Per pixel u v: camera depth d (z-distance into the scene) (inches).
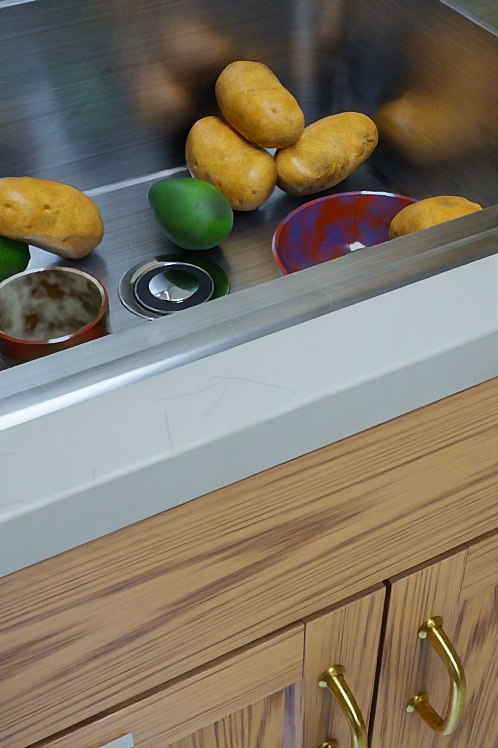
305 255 33.97
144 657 23.71
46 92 35.78
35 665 21.97
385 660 29.47
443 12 33.62
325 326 21.99
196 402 20.37
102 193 38.63
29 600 20.64
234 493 21.72
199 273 35.06
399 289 22.87
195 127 37.70
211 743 27.91
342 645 27.77
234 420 20.01
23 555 19.12
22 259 34.35
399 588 27.41
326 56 39.50
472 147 34.19
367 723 31.36
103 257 35.78
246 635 25.21
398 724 32.46
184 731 26.52
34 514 18.62
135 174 39.13
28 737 23.40
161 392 20.58
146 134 38.45
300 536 23.80
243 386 20.69
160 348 21.31
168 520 21.21
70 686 23.01
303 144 37.10
